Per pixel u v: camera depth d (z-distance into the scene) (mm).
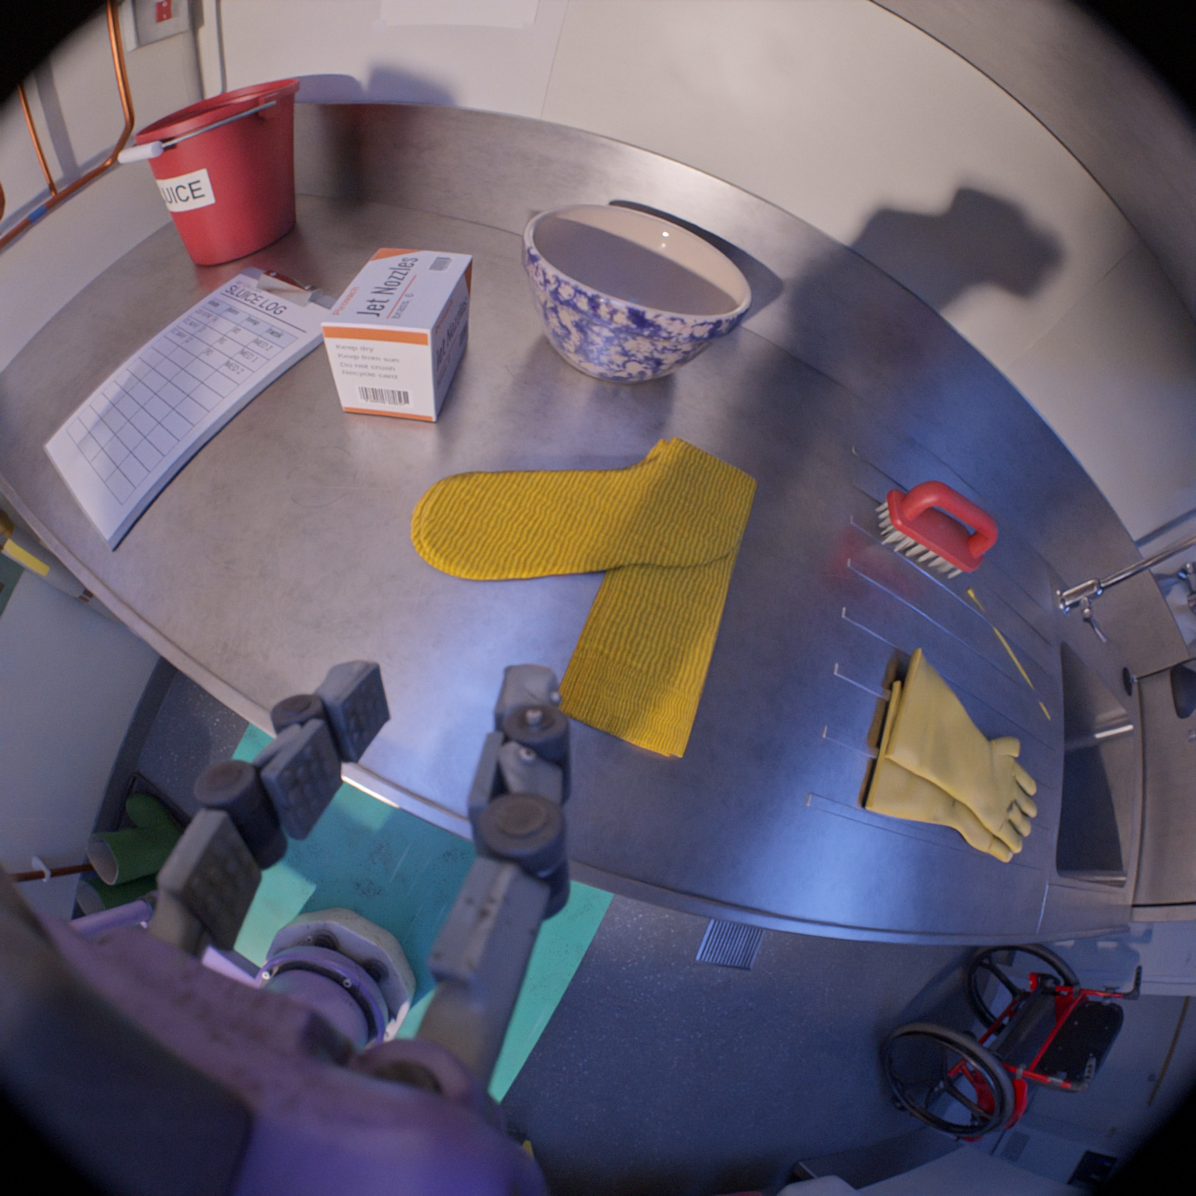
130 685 746
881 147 238
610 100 288
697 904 245
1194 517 287
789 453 415
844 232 337
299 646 251
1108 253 173
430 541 288
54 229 181
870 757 319
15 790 374
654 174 349
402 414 319
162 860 616
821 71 194
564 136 329
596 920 401
